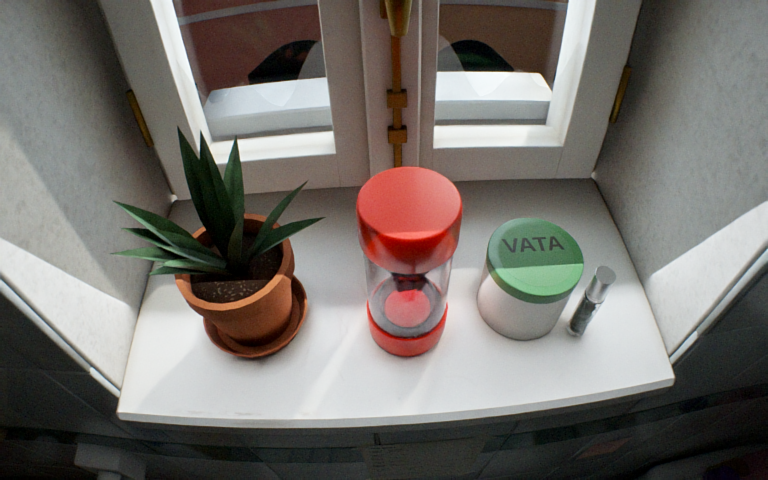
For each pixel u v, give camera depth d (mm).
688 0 302
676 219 373
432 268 302
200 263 337
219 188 341
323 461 550
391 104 398
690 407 532
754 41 248
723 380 457
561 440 553
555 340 405
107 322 381
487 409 368
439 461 572
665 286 398
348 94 411
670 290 388
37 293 281
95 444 540
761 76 245
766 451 794
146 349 411
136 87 381
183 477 676
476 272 458
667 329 393
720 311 309
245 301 334
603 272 346
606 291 346
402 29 301
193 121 434
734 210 287
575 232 487
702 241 333
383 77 385
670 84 351
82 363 331
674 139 361
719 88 286
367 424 369
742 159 272
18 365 334
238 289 354
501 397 373
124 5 314
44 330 285
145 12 323
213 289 355
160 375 394
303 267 470
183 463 586
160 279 466
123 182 424
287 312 402
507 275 362
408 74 384
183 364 401
